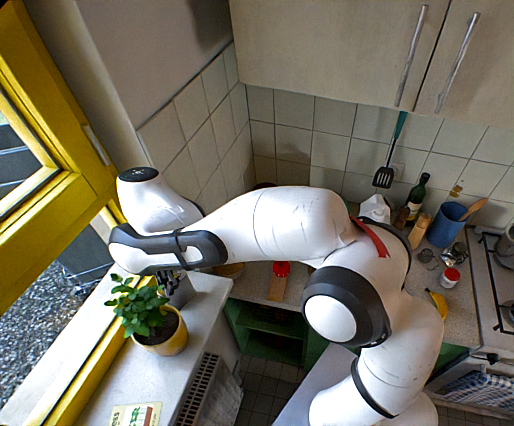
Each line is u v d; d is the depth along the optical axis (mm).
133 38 524
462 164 1094
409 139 1056
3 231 457
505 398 1132
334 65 649
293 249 383
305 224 357
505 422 1703
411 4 548
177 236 422
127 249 470
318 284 327
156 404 721
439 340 381
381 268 351
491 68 602
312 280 340
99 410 706
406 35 584
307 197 363
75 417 685
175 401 729
